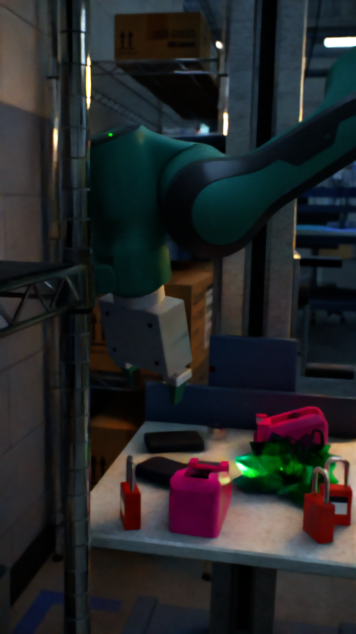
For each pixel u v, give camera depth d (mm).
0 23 1393
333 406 1067
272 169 625
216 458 969
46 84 1651
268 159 622
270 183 628
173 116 2465
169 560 1833
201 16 1559
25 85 1531
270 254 1073
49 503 1831
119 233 702
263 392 1086
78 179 545
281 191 636
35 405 1694
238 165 618
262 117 1067
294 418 978
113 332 804
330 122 629
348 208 3210
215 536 731
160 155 697
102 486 862
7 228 1478
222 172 614
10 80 1453
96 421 1827
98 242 720
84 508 598
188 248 649
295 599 1662
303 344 1185
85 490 596
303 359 1189
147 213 700
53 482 1779
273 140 634
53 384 1724
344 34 7687
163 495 839
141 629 1250
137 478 890
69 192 547
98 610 1597
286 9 1007
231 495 827
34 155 1602
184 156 679
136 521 745
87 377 580
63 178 548
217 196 611
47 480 1806
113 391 2412
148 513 788
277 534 744
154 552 725
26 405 1637
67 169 544
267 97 1060
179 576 1754
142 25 1584
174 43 1577
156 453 984
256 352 1089
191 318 1682
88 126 545
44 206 1681
